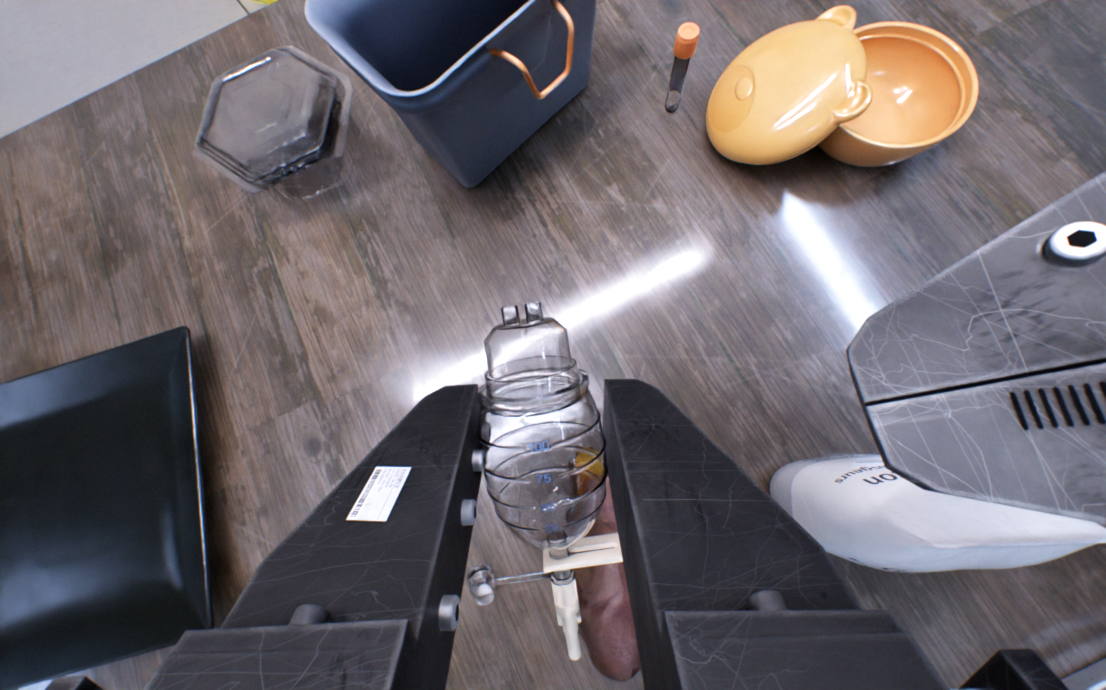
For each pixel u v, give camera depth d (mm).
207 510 367
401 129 428
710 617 62
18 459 387
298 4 479
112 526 364
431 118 303
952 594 296
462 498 102
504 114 356
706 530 82
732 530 82
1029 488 60
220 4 776
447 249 395
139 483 369
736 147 350
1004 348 65
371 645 61
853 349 77
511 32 290
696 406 341
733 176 379
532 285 378
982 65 376
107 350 382
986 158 358
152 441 377
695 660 57
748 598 67
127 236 437
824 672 56
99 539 363
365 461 102
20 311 432
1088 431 58
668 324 358
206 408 387
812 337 343
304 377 383
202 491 347
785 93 321
